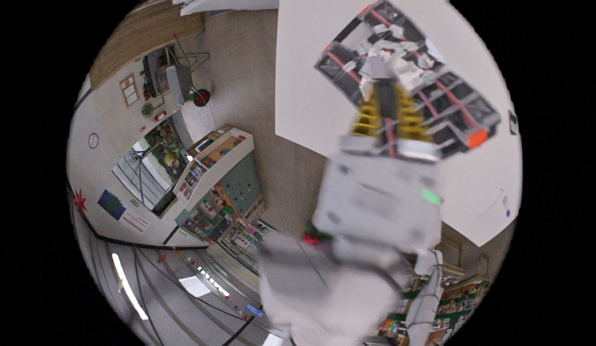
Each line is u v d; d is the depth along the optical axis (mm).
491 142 134
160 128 4397
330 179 106
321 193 2320
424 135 77
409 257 2138
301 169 2194
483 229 238
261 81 1499
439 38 115
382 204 81
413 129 82
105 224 1299
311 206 2764
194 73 1966
